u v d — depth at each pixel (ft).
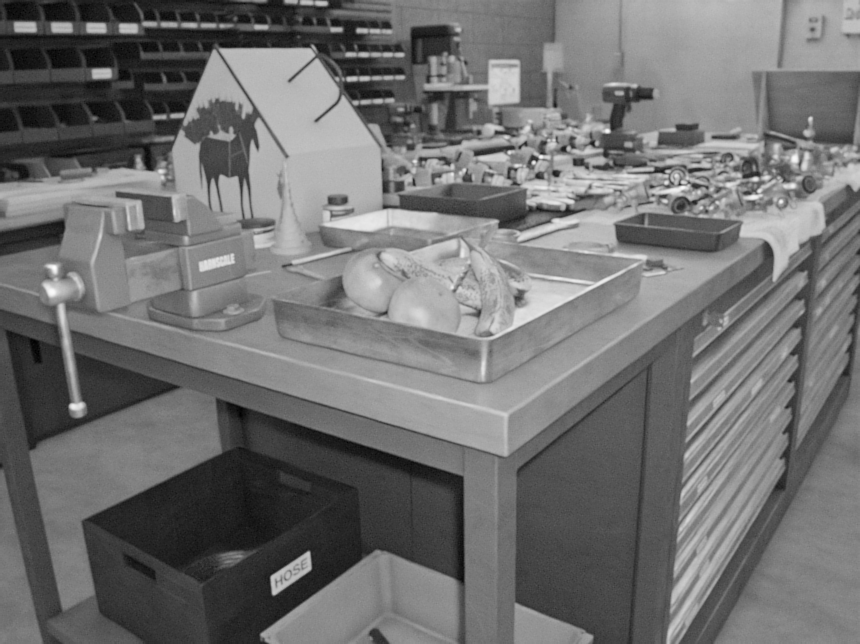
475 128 16.959
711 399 4.658
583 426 4.446
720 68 18.640
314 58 5.088
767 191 5.216
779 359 6.100
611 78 20.580
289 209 4.545
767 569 6.547
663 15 19.088
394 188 5.651
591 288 3.039
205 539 5.809
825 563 6.589
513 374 2.647
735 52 18.346
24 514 4.887
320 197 5.164
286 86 5.278
